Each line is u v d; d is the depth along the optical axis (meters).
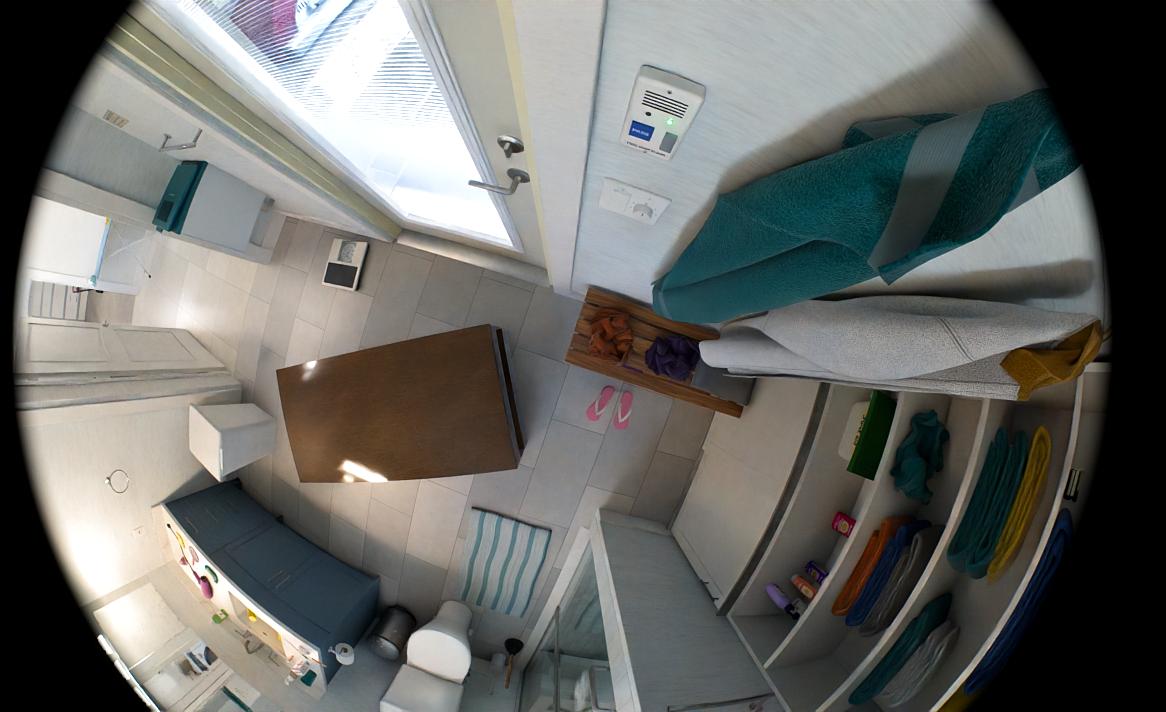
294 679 0.789
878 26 0.080
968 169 0.076
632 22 0.197
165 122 0.352
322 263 1.763
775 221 0.276
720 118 0.281
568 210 0.651
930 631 0.216
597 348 1.255
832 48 0.129
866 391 0.886
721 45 0.188
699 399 1.295
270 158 0.730
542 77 0.289
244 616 0.917
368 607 1.549
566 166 0.478
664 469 1.736
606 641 0.850
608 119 0.355
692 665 0.642
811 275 0.303
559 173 0.507
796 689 0.437
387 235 1.684
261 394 1.745
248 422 1.479
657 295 0.856
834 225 0.224
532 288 1.757
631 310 1.303
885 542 0.512
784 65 0.175
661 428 1.741
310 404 1.303
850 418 0.871
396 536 1.726
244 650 0.732
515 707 1.306
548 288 1.757
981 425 0.297
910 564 0.386
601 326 1.262
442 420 1.302
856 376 0.459
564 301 1.755
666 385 1.297
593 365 1.299
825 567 0.861
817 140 0.238
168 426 1.037
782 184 0.250
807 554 0.873
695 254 0.492
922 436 0.526
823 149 0.244
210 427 1.162
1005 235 0.120
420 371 1.306
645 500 1.732
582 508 1.731
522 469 1.737
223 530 1.181
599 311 1.292
